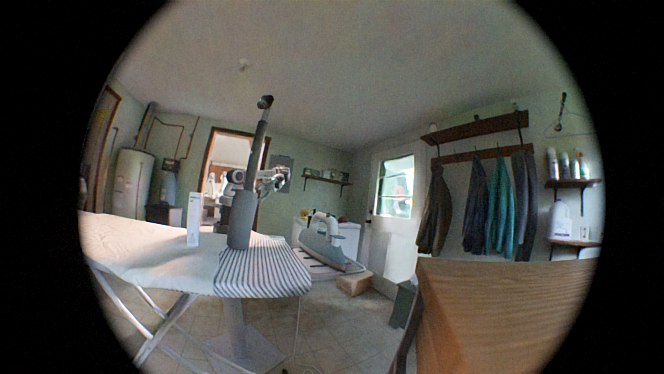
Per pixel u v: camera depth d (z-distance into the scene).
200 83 0.933
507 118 0.648
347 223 2.297
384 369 0.652
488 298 0.099
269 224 2.172
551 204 0.468
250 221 0.412
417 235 1.386
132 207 0.819
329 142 2.498
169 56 0.477
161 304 0.616
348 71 0.983
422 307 0.244
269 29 0.577
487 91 0.750
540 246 0.507
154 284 0.127
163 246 0.234
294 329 0.997
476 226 0.876
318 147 2.551
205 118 1.604
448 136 1.174
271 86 1.174
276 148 2.201
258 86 1.155
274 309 1.204
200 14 0.297
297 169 2.381
